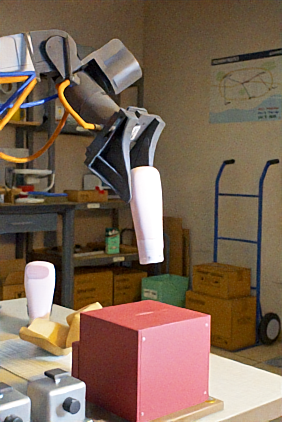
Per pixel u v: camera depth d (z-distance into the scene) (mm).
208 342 815
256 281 3768
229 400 857
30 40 871
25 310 1376
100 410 781
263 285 3980
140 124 890
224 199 4197
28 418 688
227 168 4167
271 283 3932
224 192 4195
